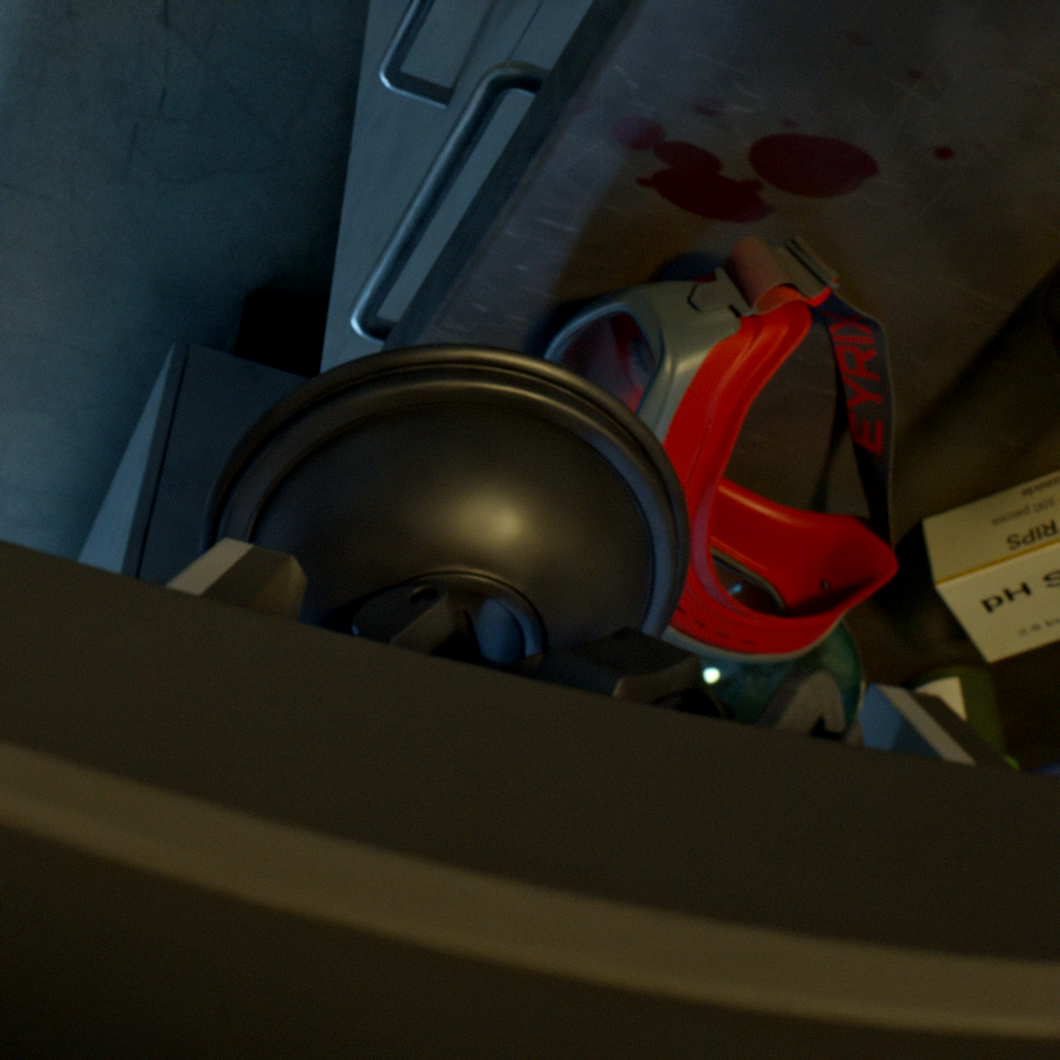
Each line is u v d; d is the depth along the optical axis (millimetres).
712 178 372
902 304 398
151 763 54
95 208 1671
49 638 64
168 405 1587
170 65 1512
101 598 70
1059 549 426
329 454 154
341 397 154
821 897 51
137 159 1610
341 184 1604
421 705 65
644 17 340
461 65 677
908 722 112
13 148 1618
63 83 1544
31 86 1552
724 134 362
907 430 436
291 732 59
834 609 413
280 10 1449
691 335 345
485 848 52
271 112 1542
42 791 51
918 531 474
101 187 1646
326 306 1744
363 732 61
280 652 68
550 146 372
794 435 443
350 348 708
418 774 58
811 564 447
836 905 50
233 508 158
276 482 157
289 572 129
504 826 54
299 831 51
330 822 52
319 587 149
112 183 1640
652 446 158
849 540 438
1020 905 51
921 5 328
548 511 147
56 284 1770
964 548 448
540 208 387
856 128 356
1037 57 334
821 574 443
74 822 51
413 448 150
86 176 1637
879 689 123
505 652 149
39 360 1878
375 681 67
